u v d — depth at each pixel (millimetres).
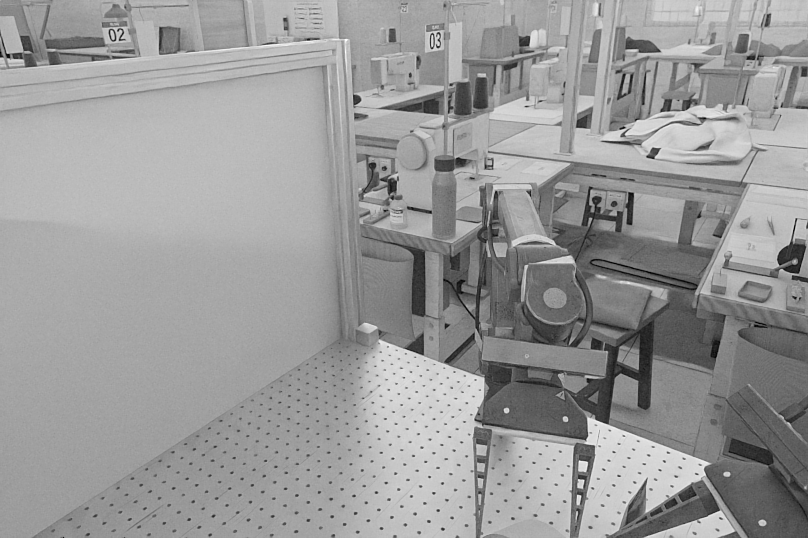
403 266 1901
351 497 957
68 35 9068
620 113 7673
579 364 604
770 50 6279
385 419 1135
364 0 6300
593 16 8190
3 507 857
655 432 2182
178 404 1062
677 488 964
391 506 939
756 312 1459
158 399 1025
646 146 2826
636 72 6834
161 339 1002
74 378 896
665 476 987
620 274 2869
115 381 951
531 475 993
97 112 833
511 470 1004
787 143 2919
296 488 977
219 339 1103
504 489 967
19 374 831
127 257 919
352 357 1323
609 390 2031
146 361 988
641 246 3162
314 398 1192
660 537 879
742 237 1849
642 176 2604
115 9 4632
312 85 1144
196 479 1000
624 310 1998
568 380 2478
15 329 813
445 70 1795
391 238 1966
